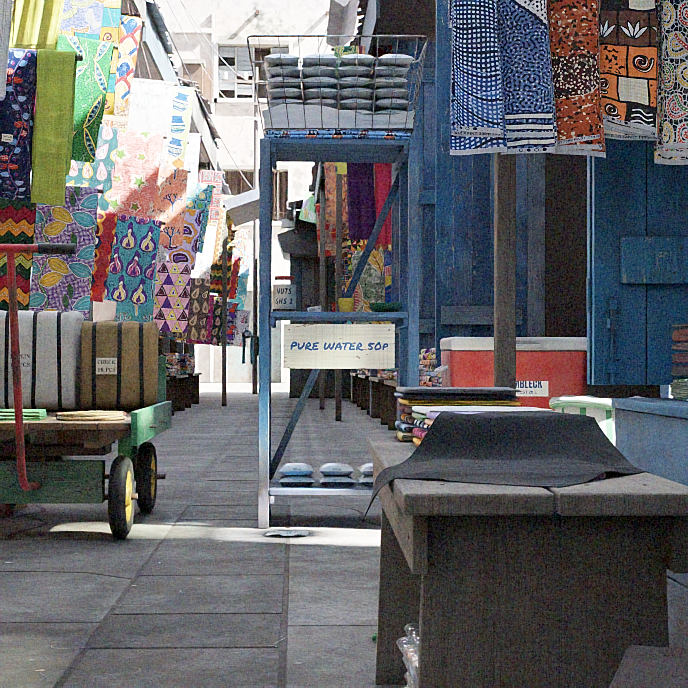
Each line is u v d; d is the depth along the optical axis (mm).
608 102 2754
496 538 1505
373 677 2473
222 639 2806
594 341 3008
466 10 2738
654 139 2752
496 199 2885
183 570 3723
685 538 1474
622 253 2993
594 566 1508
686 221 3021
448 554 1503
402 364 5075
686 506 1434
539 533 1507
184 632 2877
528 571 1506
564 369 4751
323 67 4759
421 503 1431
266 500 4646
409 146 4687
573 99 2743
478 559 1504
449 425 1831
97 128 6552
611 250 3013
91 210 6475
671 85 2772
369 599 3280
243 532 4546
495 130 2729
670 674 1264
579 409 4431
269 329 5055
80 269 6463
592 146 2749
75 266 6461
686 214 3022
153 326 5041
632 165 3018
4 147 5254
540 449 1814
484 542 1505
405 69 4764
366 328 4661
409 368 4675
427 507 1431
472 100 2740
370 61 4767
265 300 4657
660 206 3019
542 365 4747
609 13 2751
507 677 1503
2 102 5264
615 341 3008
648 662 1314
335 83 4788
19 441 4054
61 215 6464
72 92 5275
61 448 4310
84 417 4282
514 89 2745
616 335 3008
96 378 5010
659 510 1433
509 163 2884
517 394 4742
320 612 3109
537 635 1505
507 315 2878
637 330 3013
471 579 1504
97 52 6566
